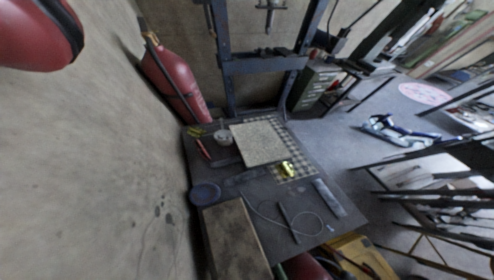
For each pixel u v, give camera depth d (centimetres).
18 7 8.3
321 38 90.7
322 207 39.7
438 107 178.0
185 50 103.3
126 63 35.0
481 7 222.0
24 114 12.1
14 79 12.4
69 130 15.2
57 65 11.2
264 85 163.8
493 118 174.0
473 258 98.7
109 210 16.0
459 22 229.7
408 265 94.0
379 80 260.3
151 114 37.4
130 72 35.2
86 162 15.6
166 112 50.6
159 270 19.5
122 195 18.5
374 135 167.3
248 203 38.8
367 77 122.9
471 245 103.6
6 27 8.2
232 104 136.1
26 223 9.8
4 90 11.5
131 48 42.2
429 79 276.2
